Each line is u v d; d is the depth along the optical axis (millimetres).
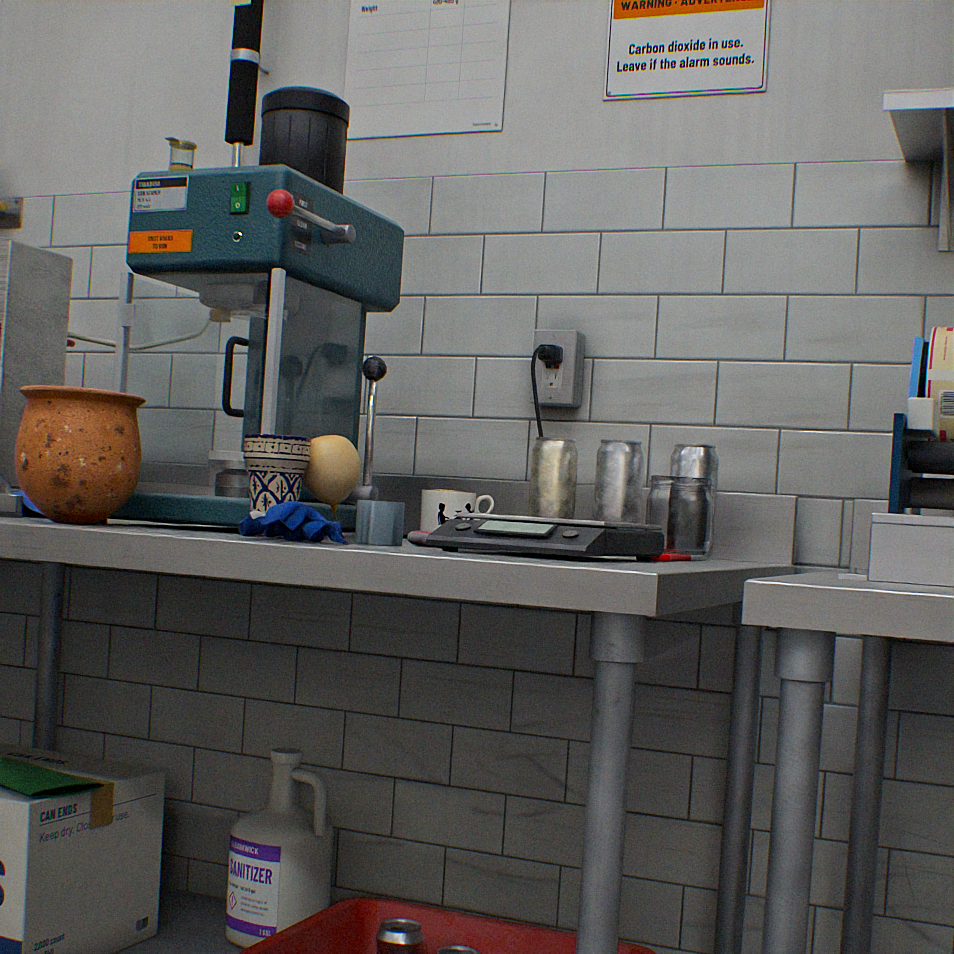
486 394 2095
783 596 1140
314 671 2200
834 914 1879
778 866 1167
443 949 1608
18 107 2465
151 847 1958
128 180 2365
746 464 1940
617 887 1235
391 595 2150
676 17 1989
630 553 1466
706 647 1956
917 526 1294
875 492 1871
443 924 1776
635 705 1995
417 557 1270
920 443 1364
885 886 1853
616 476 1760
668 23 1993
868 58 1885
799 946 1166
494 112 2097
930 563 1288
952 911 1819
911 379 1490
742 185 1950
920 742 1840
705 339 1966
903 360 1860
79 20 2416
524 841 2056
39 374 2022
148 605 2328
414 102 2150
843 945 1782
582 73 2047
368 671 2163
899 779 1850
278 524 1406
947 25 1845
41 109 2444
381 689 2153
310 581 1313
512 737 2067
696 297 1973
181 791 2294
